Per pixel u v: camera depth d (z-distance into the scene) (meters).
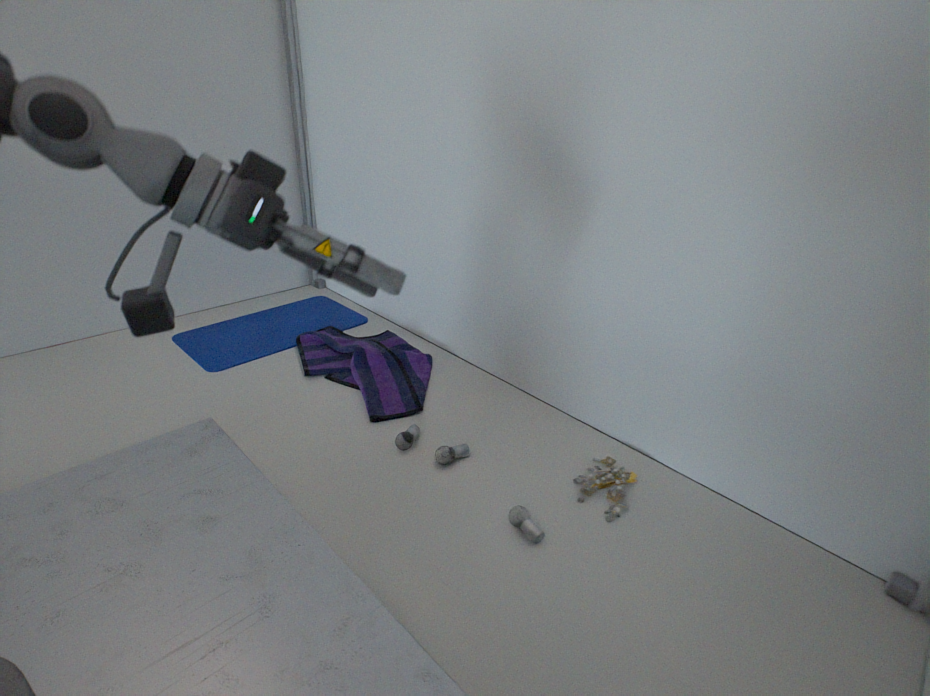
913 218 0.422
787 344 0.518
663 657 0.439
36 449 0.632
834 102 0.434
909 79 0.399
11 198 0.763
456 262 0.828
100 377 0.783
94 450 0.635
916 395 0.456
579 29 0.570
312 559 0.497
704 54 0.491
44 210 0.794
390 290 0.361
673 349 0.608
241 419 0.707
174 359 0.842
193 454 0.623
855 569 0.532
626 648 0.444
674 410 0.632
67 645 0.413
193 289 0.991
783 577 0.518
